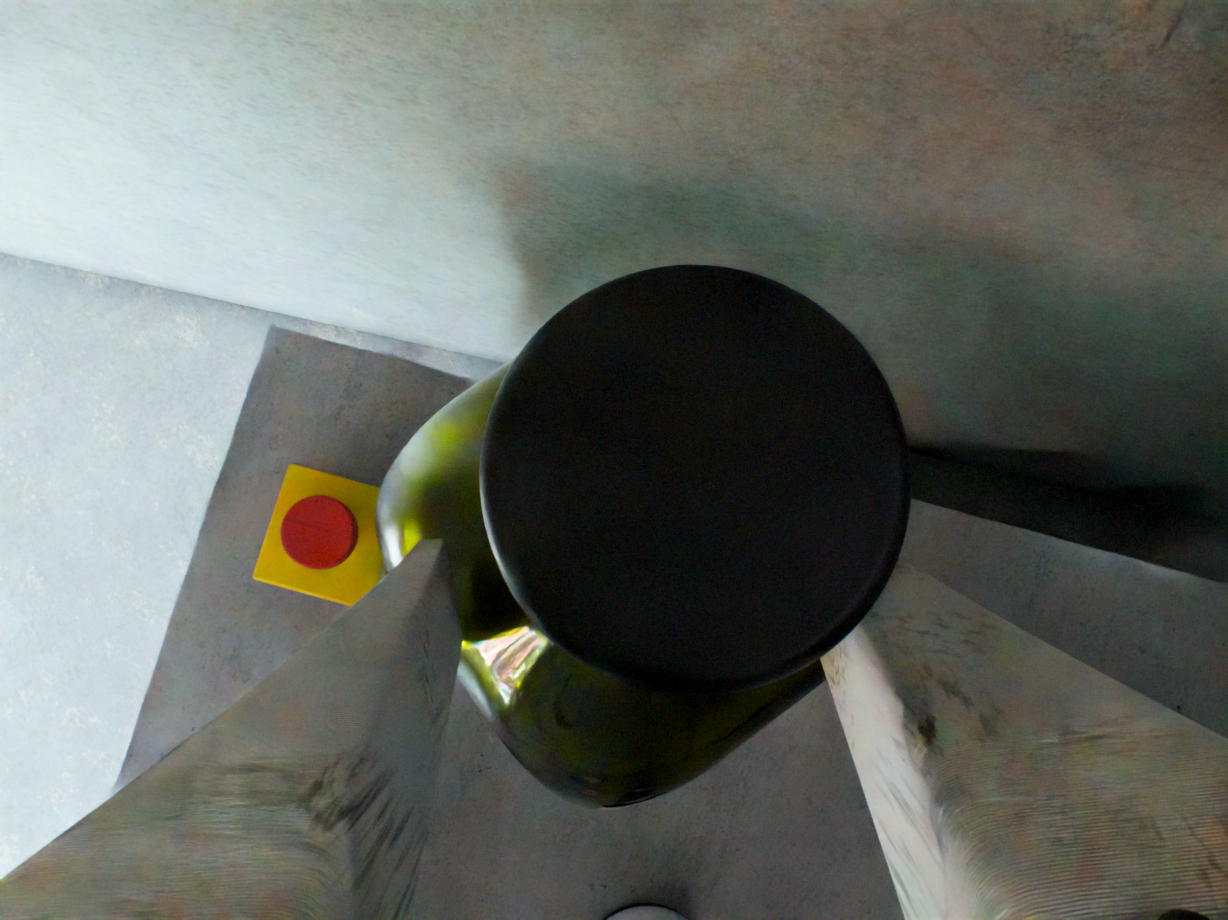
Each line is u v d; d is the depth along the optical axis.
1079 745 0.087
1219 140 0.546
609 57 0.600
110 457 1.329
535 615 0.083
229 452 0.634
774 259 0.840
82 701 1.274
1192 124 0.538
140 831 0.088
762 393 0.085
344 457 0.637
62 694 1.274
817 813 0.612
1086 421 1.077
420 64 0.654
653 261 0.902
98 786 1.257
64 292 1.364
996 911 0.073
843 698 0.123
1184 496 1.288
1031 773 0.084
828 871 0.606
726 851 0.606
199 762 0.097
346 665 0.112
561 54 0.608
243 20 0.645
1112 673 0.634
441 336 1.310
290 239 1.056
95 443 1.331
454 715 0.613
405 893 0.104
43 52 0.748
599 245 0.892
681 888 0.601
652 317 0.086
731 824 0.609
